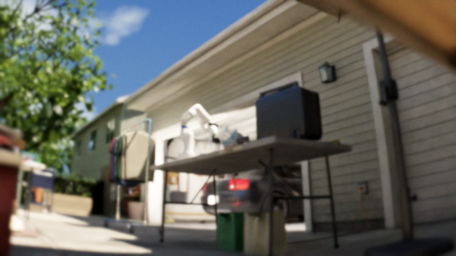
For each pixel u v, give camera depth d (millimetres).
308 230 4181
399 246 1480
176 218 8503
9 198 971
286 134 2354
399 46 4180
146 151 4597
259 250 2126
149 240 2965
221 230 2526
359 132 4090
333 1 702
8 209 954
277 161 2749
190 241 3117
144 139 4634
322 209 4165
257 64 6044
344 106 4382
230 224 2471
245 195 6953
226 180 7392
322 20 5096
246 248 2221
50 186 5839
